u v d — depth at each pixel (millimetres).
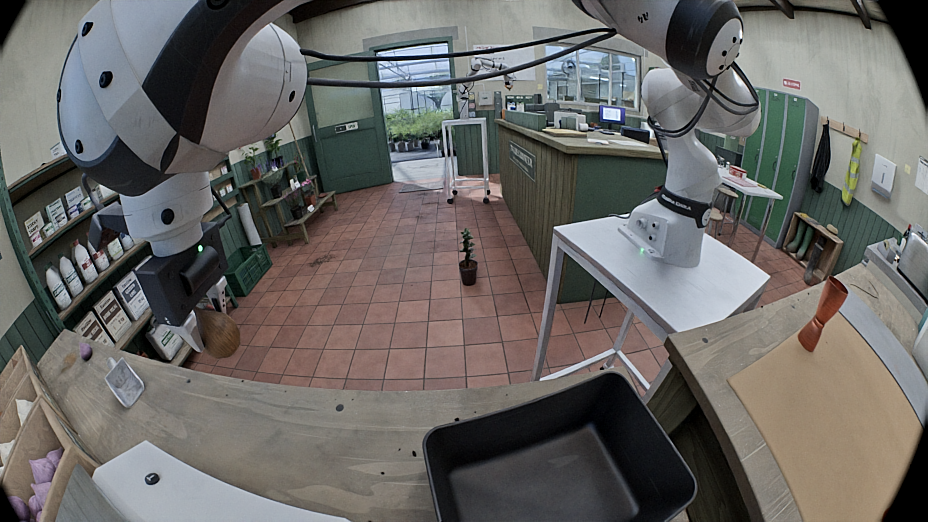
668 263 474
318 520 137
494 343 1418
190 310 178
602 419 214
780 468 84
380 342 1484
